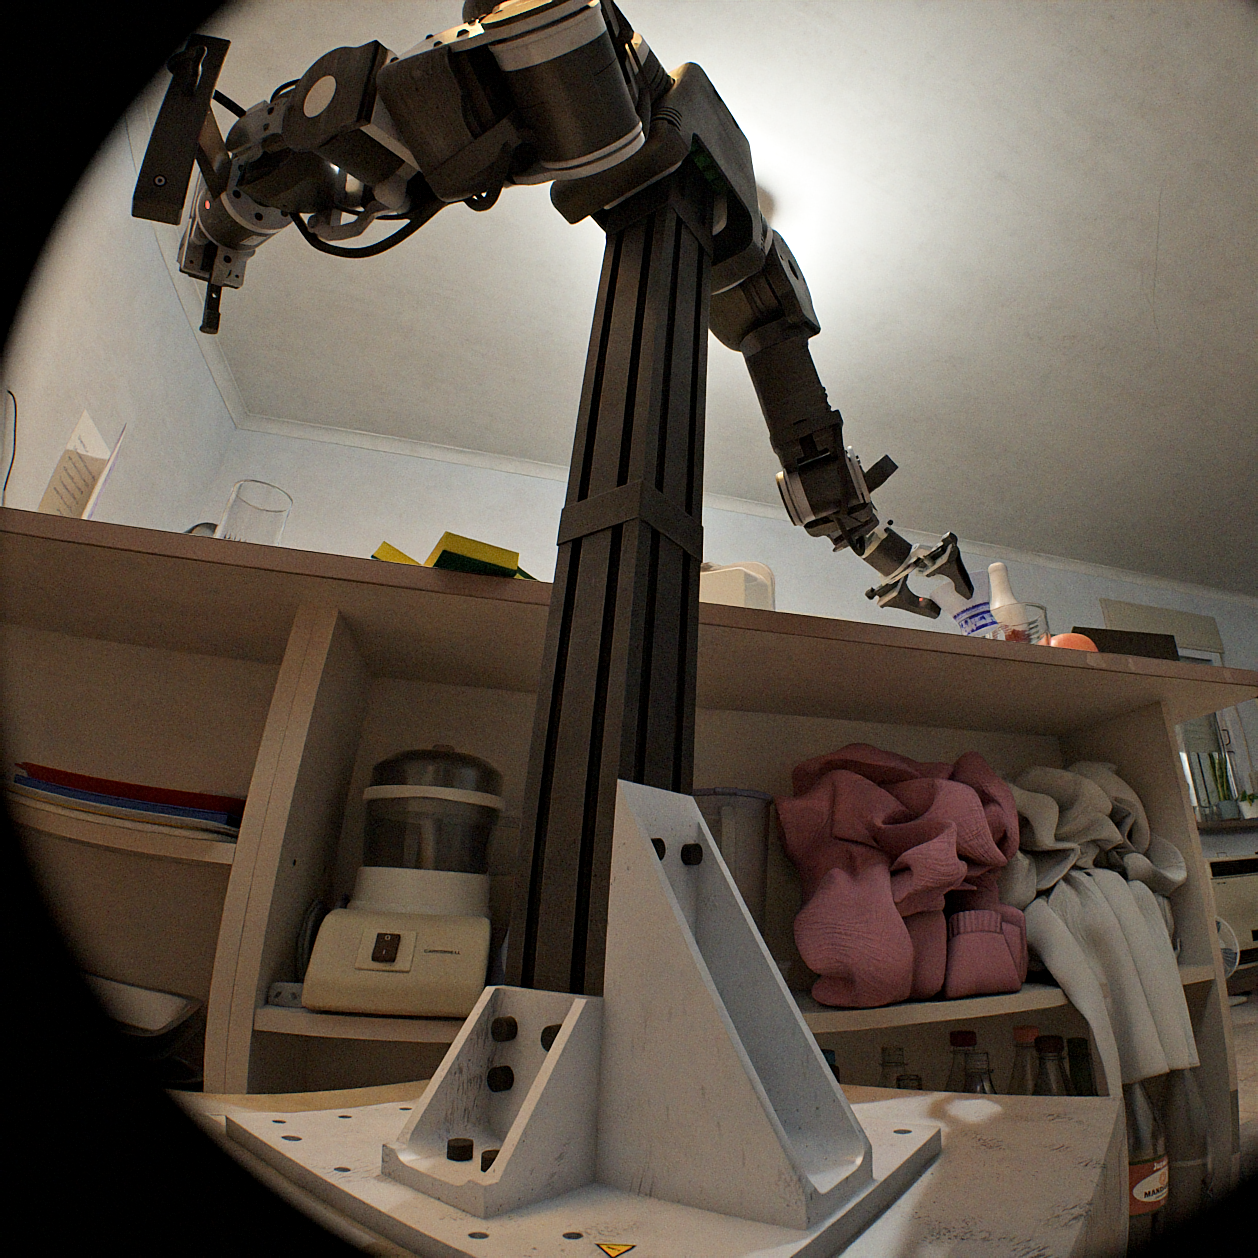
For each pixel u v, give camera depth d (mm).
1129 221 2113
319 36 1550
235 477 2835
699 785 929
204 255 446
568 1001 262
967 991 700
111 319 1856
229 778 743
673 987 251
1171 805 923
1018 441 3188
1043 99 1769
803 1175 205
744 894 884
